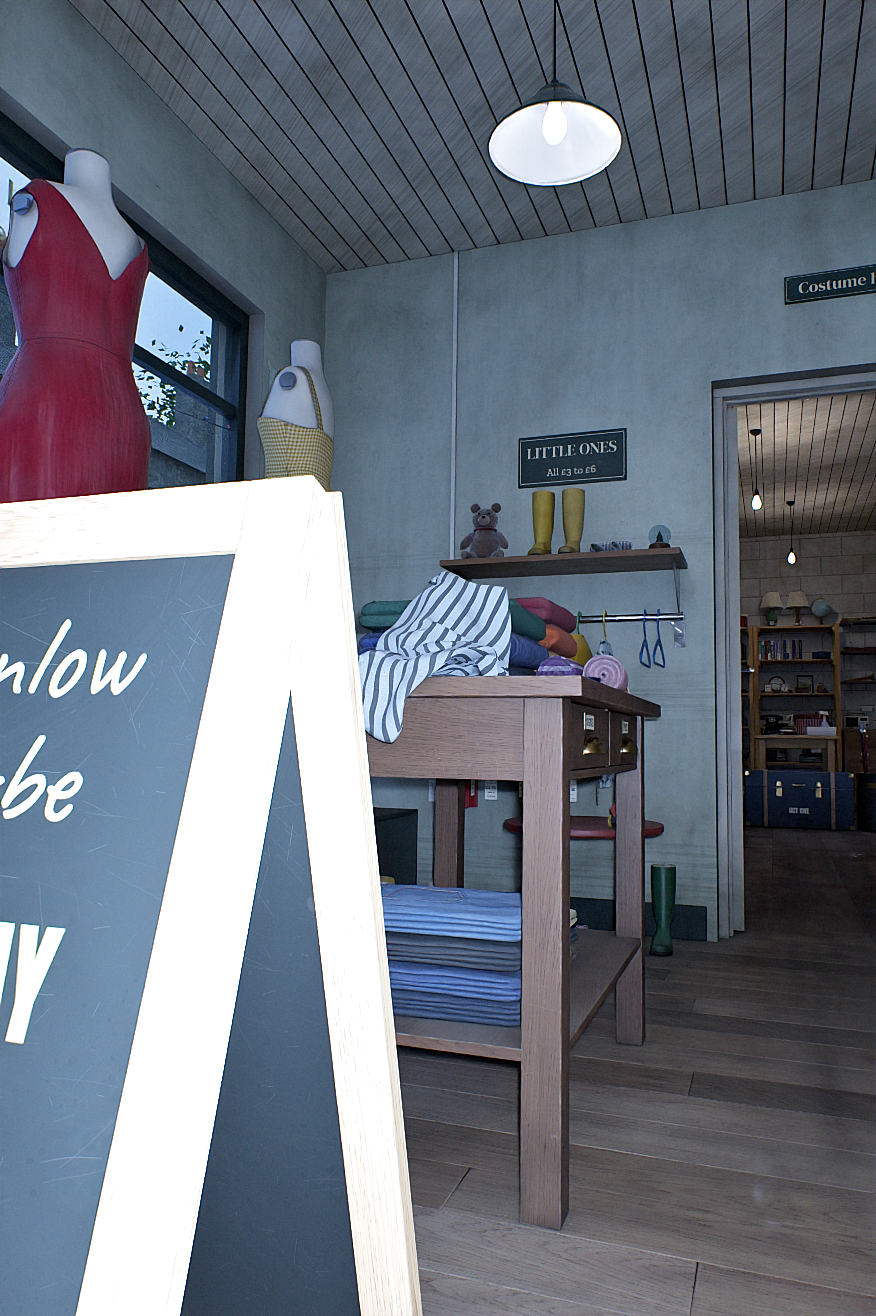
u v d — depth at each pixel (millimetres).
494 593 1759
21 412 1930
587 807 3470
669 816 3367
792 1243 1287
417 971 1496
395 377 3901
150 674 570
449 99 2943
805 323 3358
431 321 3868
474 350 3790
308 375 2997
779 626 10612
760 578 11161
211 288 3333
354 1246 719
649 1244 1279
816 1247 1278
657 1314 1123
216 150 3217
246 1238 763
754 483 8938
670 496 3468
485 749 1429
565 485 3609
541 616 2078
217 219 3259
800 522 10453
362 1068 682
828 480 8803
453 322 3816
